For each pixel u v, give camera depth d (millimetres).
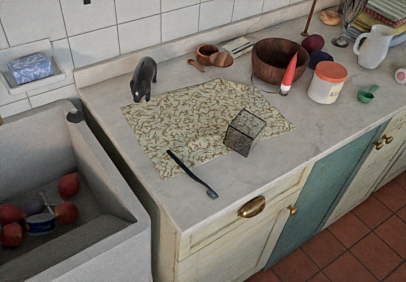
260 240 1324
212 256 1124
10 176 1149
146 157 938
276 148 993
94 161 1007
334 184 1400
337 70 1094
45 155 1177
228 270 1338
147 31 1133
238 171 928
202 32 1254
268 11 1392
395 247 1836
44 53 975
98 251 789
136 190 1030
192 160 941
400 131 1469
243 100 1117
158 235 1024
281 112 1095
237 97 1126
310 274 1707
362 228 1897
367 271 1738
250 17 1350
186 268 1033
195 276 1156
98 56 1089
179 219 822
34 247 1108
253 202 988
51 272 751
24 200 1216
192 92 1127
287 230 1427
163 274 1171
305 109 1112
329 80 1070
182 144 975
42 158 1178
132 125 1010
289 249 1700
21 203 1208
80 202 1227
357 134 1066
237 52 1260
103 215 1106
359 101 1158
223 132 1016
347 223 1911
